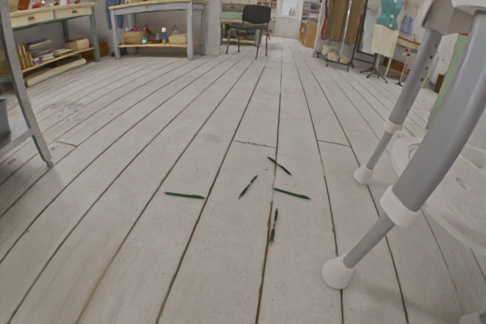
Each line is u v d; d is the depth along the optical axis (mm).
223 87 1618
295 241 559
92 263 438
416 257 495
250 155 886
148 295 403
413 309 365
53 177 664
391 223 329
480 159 969
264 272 482
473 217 291
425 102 2254
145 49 3039
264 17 2891
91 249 469
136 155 828
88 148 840
